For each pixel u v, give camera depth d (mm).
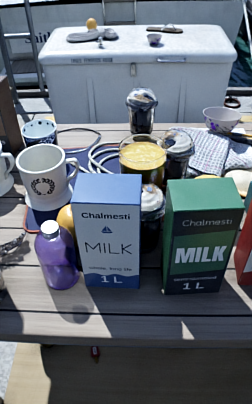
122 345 526
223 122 828
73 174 707
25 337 524
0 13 3443
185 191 453
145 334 512
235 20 3487
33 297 565
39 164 744
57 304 555
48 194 691
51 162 745
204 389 961
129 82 2156
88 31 2190
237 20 3486
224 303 546
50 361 1037
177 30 2249
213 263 504
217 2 3333
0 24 2441
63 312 544
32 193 693
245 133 910
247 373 988
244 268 538
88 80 2155
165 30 2256
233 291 561
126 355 1046
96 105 2282
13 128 846
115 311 543
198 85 2148
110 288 575
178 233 455
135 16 3398
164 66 2071
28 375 1006
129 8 3407
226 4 3347
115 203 441
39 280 590
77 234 487
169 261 497
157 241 647
